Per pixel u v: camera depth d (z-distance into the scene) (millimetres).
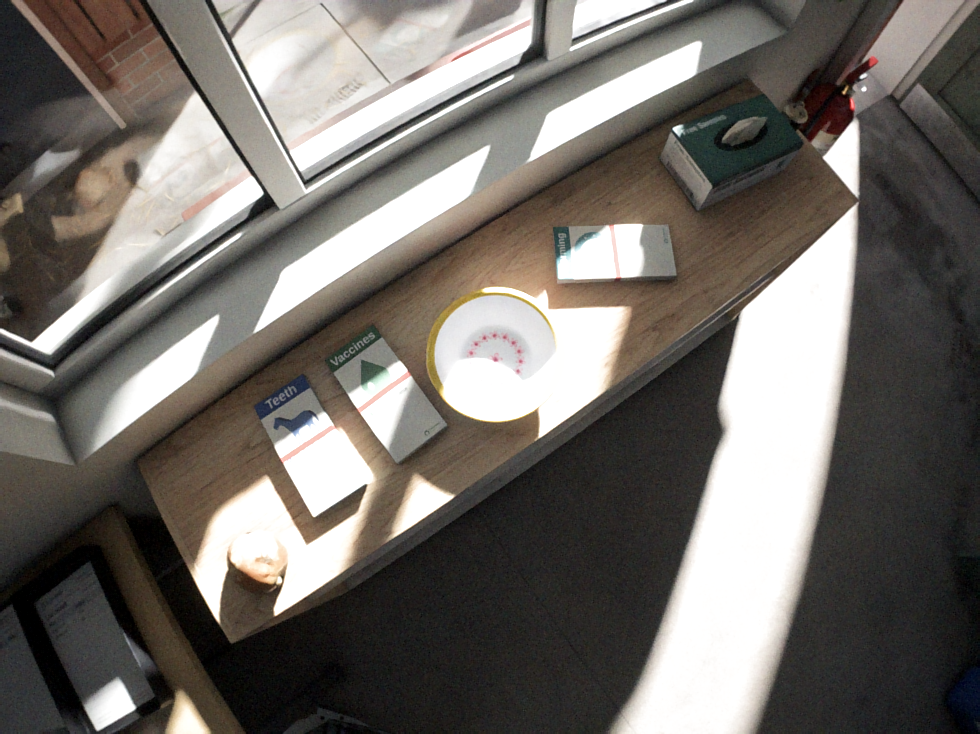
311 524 887
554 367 905
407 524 889
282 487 900
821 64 1303
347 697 1570
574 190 1032
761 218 1025
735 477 1738
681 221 1019
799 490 1727
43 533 878
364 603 1642
